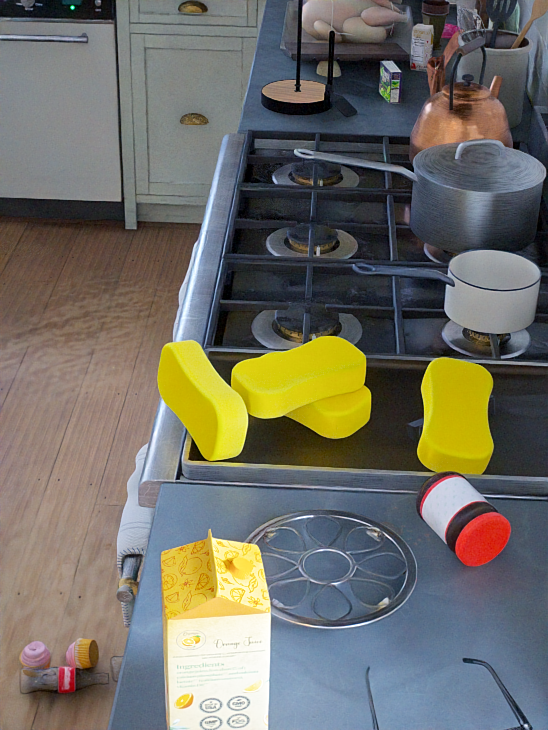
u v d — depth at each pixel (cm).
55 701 242.5
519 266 191.3
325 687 123.8
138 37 394.6
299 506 149.1
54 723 237.6
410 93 280.7
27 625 260.7
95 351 358.4
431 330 193.5
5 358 354.0
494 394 170.4
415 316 190.7
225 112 407.1
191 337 183.8
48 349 358.8
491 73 254.7
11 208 435.3
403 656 127.8
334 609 133.7
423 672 125.8
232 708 109.7
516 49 252.3
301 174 240.7
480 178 202.5
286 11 328.6
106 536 286.6
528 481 151.5
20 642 256.3
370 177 246.1
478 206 202.0
